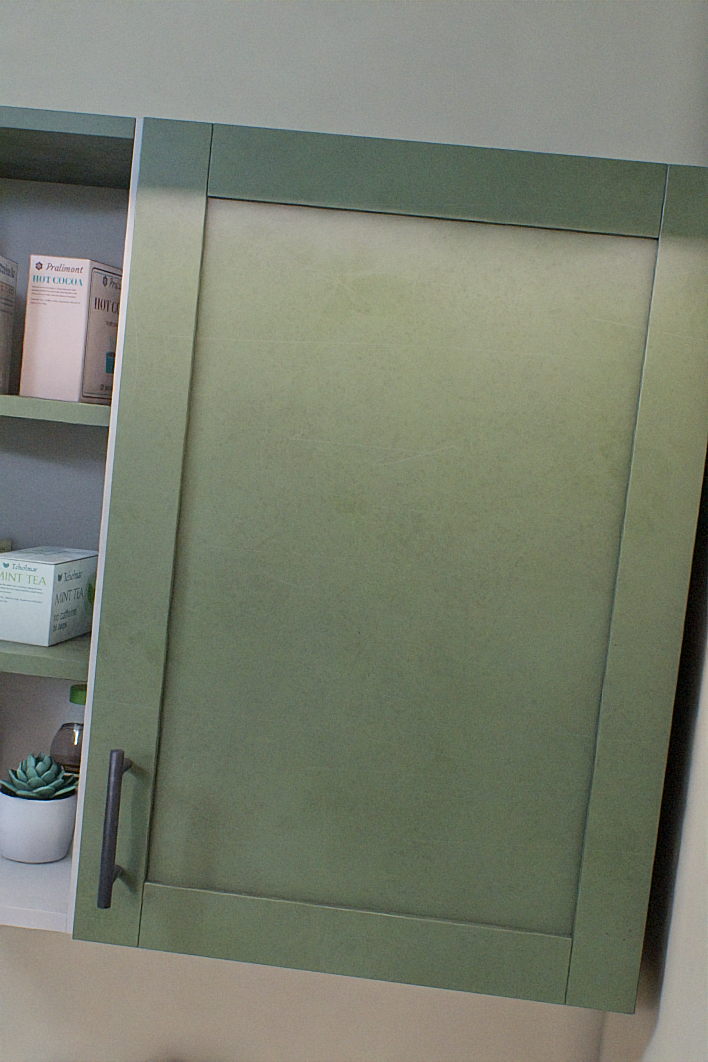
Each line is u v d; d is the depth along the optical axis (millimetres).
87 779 1199
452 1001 1522
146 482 1172
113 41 1459
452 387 1151
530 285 1138
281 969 1534
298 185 1139
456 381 1150
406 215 1139
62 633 1306
